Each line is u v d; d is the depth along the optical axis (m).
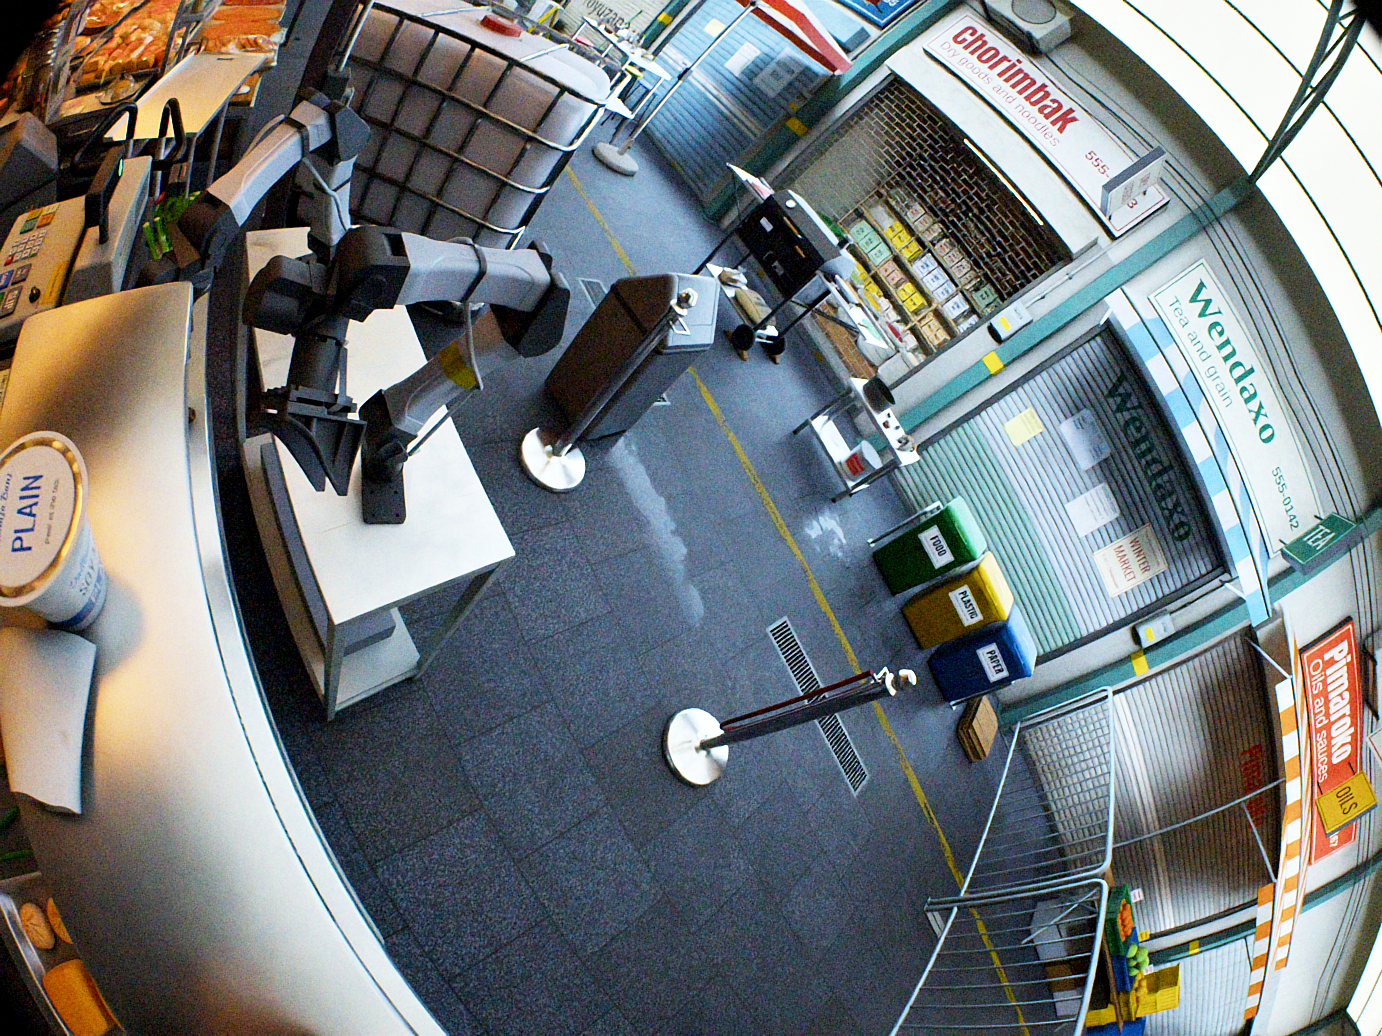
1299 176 1.173
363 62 1.019
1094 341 3.171
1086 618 3.654
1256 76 0.915
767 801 2.064
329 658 0.720
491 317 0.601
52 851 0.074
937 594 3.383
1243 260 1.937
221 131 0.884
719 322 3.786
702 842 1.776
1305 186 1.172
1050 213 2.910
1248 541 1.962
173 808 0.162
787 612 2.725
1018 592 4.025
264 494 1.150
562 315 0.593
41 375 0.141
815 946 1.827
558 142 1.514
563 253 2.898
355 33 0.522
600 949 1.334
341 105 0.399
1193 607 2.960
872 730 2.761
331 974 0.180
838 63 2.904
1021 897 1.973
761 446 3.316
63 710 0.114
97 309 0.189
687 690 2.075
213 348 1.245
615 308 1.944
